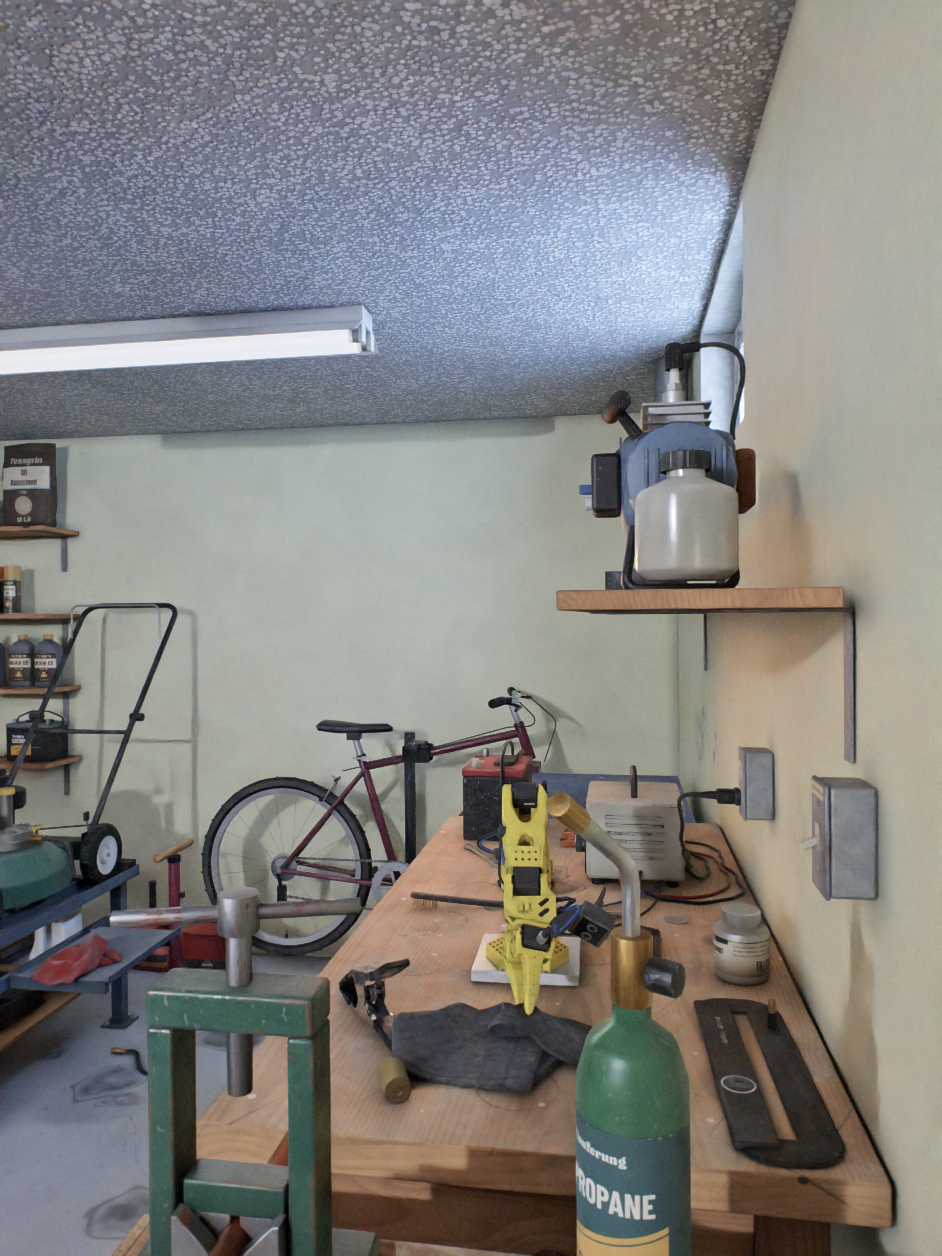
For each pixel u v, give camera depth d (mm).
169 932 2804
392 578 3593
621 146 1480
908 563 713
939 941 650
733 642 1793
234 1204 547
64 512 3830
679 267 1998
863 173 834
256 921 554
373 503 3603
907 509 715
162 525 3755
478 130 1428
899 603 737
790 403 1190
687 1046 993
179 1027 546
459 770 3553
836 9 930
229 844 3716
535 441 3494
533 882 1103
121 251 1886
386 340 2508
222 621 3714
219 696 3719
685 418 1058
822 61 994
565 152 1498
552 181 1597
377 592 3603
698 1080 920
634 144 1474
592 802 1584
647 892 1515
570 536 3474
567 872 1669
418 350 2605
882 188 775
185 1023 545
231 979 551
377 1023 1018
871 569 817
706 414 1059
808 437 1080
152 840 3773
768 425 1363
